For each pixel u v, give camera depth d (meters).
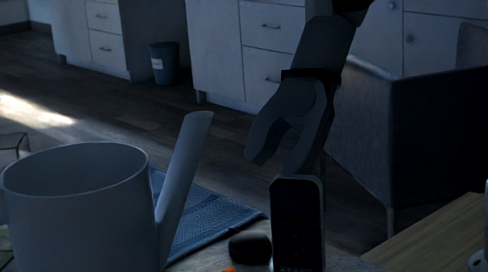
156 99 4.917
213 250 0.958
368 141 2.501
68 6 5.677
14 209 0.612
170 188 0.696
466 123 2.393
